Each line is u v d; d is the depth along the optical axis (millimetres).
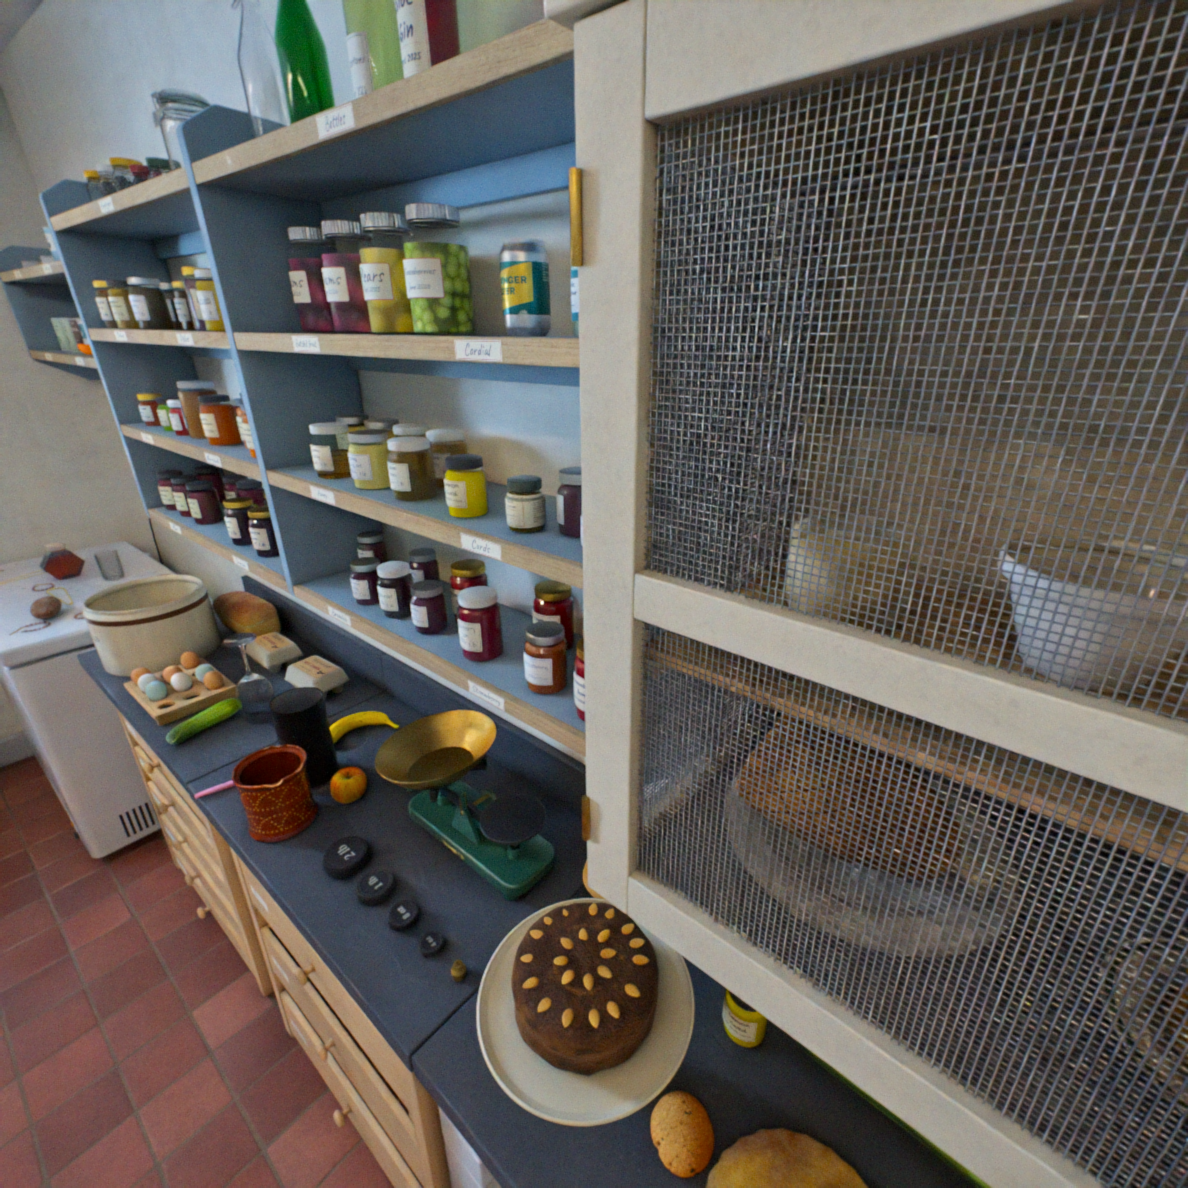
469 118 703
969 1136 396
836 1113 775
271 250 1132
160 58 1427
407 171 936
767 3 276
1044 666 465
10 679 1827
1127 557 493
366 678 1726
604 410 404
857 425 672
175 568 2759
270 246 1129
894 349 627
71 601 2092
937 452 631
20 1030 1649
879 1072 428
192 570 2597
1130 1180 349
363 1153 1393
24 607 2052
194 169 1016
